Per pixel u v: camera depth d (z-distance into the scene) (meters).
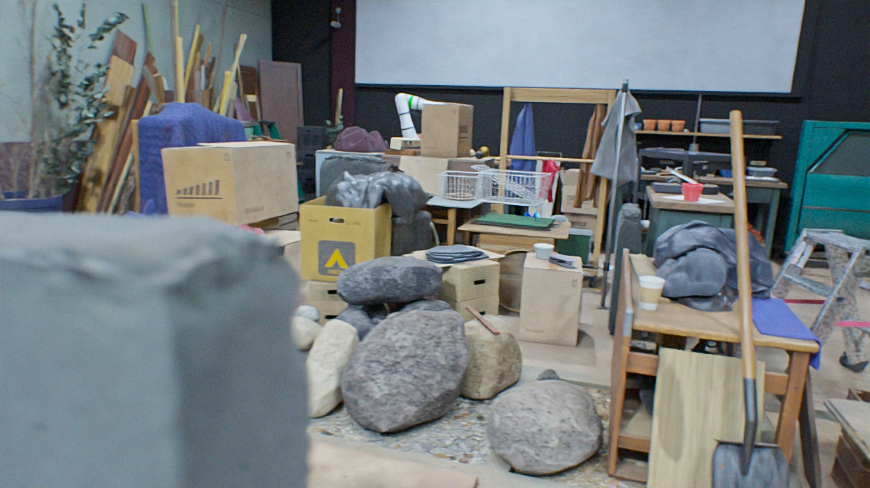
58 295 0.558
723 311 2.205
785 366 3.260
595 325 3.807
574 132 6.460
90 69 4.809
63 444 0.579
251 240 0.684
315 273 3.459
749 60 5.821
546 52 6.360
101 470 0.574
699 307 2.211
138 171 4.394
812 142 5.435
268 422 0.719
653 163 6.284
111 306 0.570
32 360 0.567
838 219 5.471
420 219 4.064
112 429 0.561
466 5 6.511
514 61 6.474
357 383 2.382
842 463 2.163
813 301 3.133
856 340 3.192
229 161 3.639
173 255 0.611
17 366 0.573
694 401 2.005
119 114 4.934
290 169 4.259
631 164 4.319
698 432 1.987
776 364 3.283
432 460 2.231
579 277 3.336
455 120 4.768
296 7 7.125
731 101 5.960
